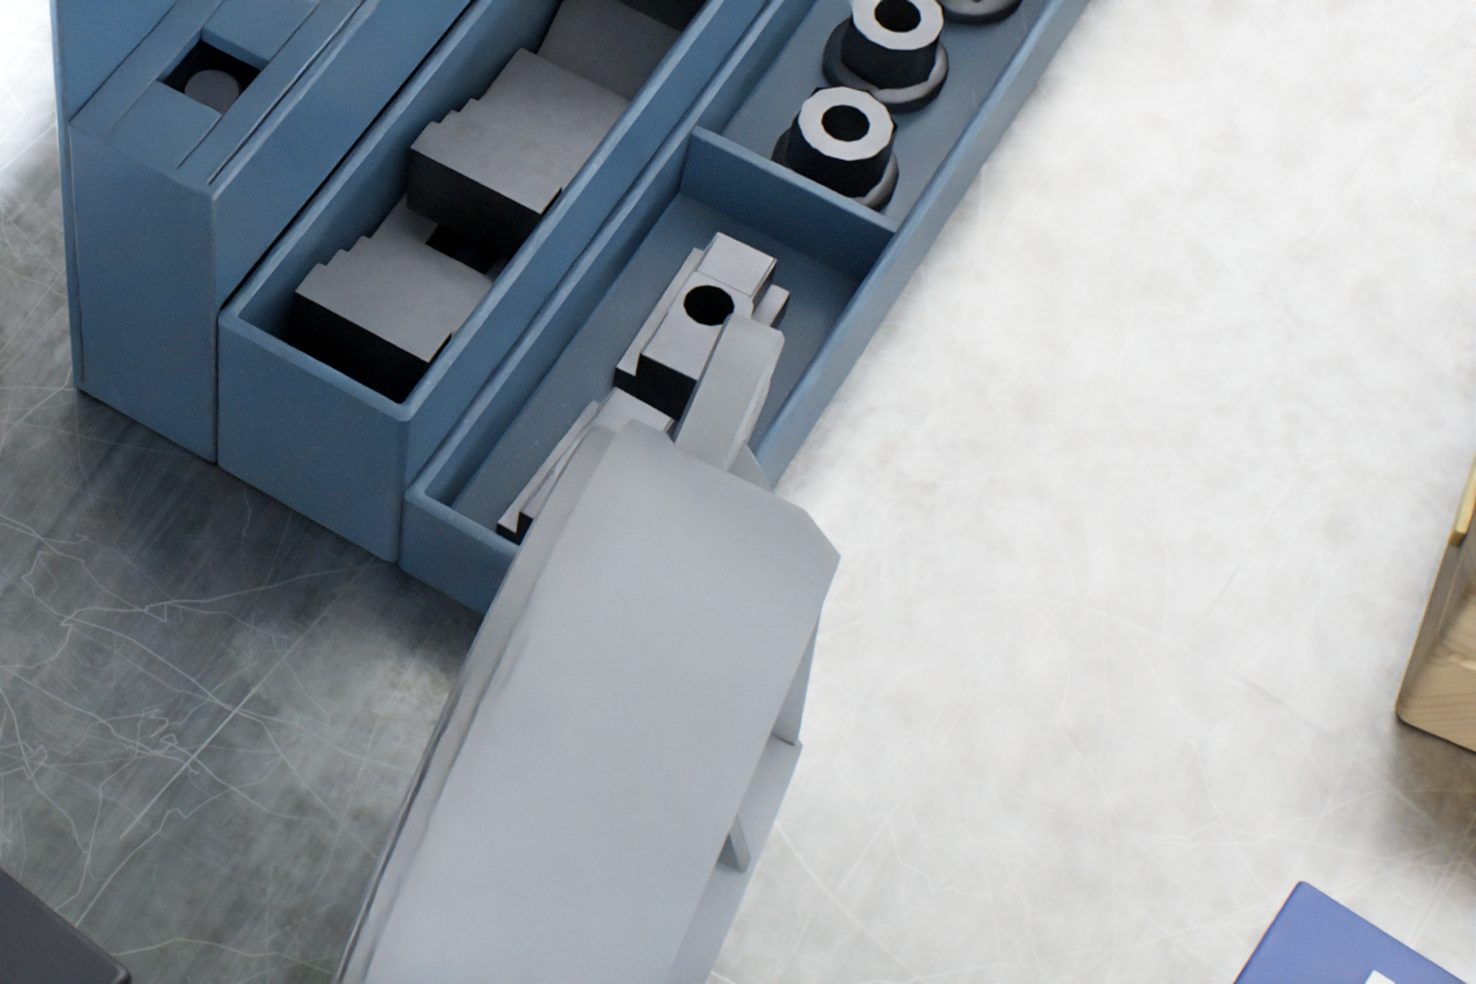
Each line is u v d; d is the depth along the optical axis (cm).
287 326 61.0
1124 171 66.2
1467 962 54.8
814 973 55.0
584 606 45.3
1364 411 62.2
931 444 62.0
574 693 44.6
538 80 65.0
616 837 43.9
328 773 57.7
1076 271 64.5
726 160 63.9
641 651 45.0
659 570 46.0
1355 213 65.3
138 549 60.8
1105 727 57.9
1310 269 64.4
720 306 62.4
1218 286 64.2
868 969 55.1
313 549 60.8
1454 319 63.6
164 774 57.8
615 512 46.5
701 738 44.3
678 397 61.4
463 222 62.2
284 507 61.4
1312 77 67.7
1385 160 66.2
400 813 44.6
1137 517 60.8
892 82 66.4
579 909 43.9
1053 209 65.6
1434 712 57.1
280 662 59.2
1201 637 59.1
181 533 61.1
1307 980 54.4
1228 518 60.7
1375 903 55.6
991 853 56.4
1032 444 61.9
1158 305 64.0
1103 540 60.5
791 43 68.0
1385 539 60.3
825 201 62.9
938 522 60.8
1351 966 54.5
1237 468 61.4
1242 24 68.7
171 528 61.1
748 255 62.5
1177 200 65.6
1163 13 68.9
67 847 56.9
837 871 56.3
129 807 57.4
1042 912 55.6
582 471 47.7
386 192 62.6
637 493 47.1
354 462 58.6
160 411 61.8
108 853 56.8
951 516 60.9
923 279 64.5
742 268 62.3
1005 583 59.9
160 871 56.6
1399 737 57.6
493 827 44.2
